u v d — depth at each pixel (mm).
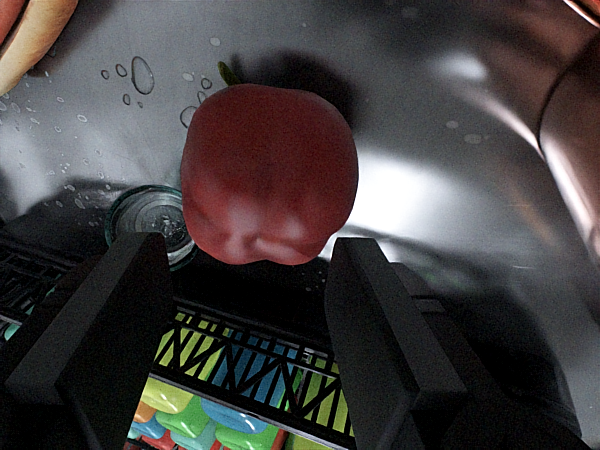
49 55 188
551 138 117
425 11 119
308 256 142
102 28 166
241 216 121
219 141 116
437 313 51
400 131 151
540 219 157
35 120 231
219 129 118
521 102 128
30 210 325
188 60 163
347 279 57
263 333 239
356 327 51
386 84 140
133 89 185
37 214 326
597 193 84
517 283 187
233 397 205
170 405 283
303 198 114
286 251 138
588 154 91
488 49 120
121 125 207
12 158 273
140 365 55
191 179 125
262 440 296
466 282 200
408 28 124
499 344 228
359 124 156
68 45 180
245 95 124
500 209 161
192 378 214
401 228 189
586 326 192
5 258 300
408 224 185
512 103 129
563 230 157
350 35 132
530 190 150
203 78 166
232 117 119
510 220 163
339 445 186
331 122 124
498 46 119
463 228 175
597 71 99
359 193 182
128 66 176
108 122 209
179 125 192
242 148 114
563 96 113
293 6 132
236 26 144
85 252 291
